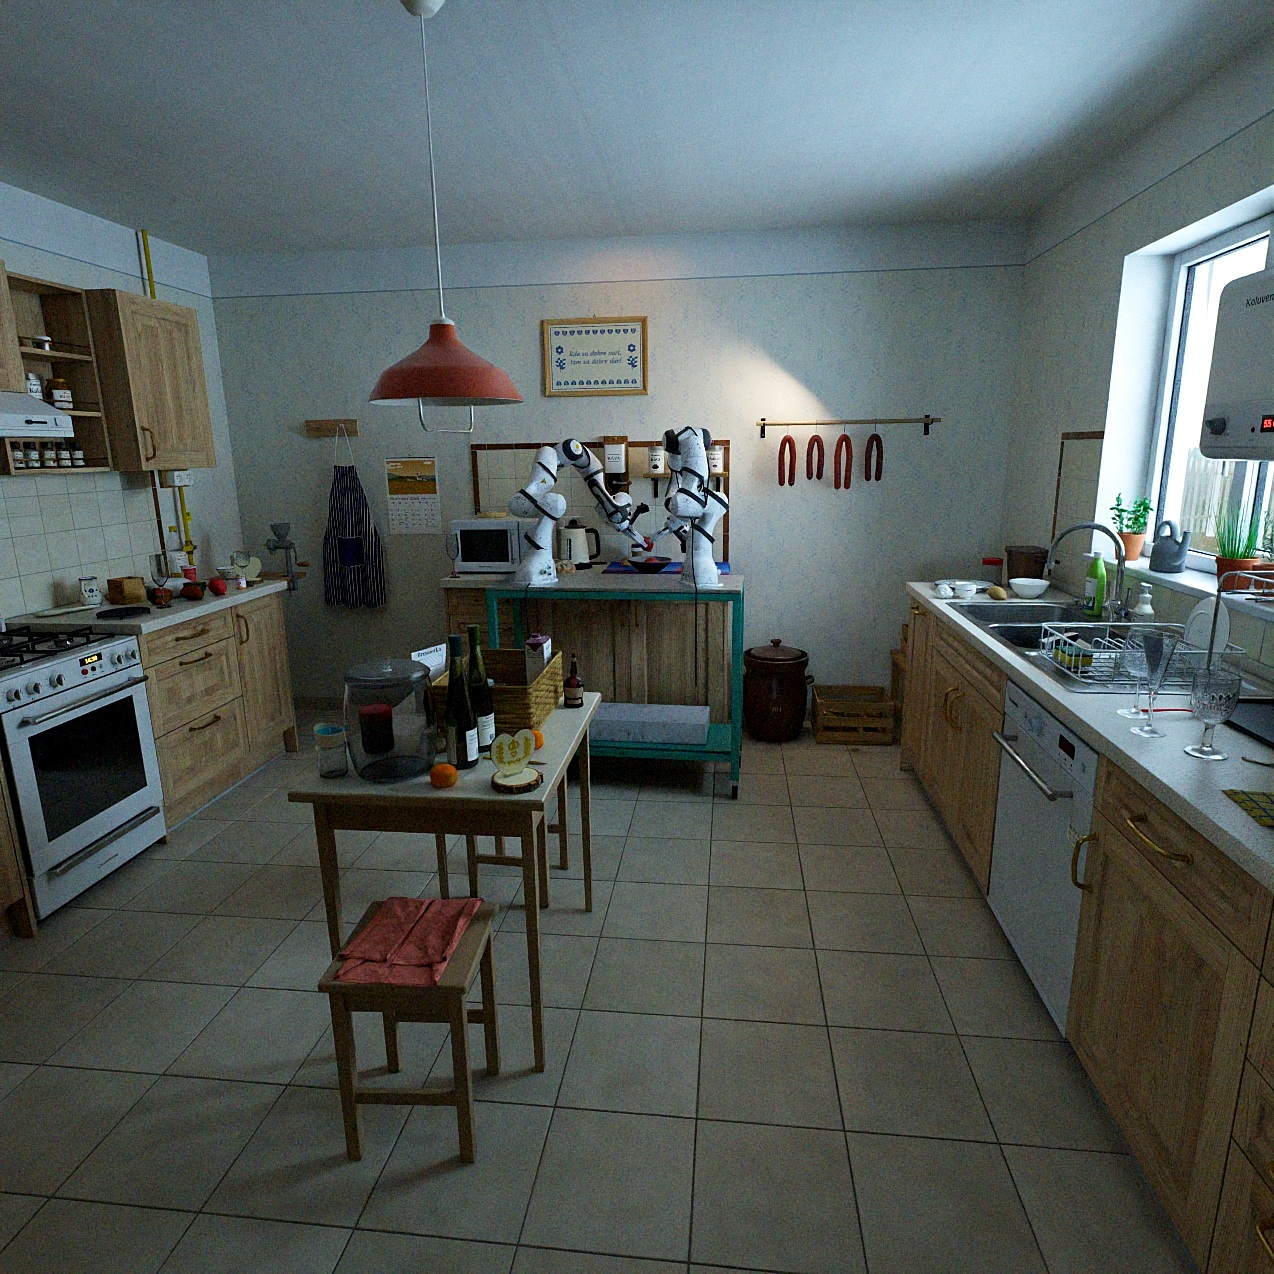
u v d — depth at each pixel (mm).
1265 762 1514
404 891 2792
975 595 3239
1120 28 2054
